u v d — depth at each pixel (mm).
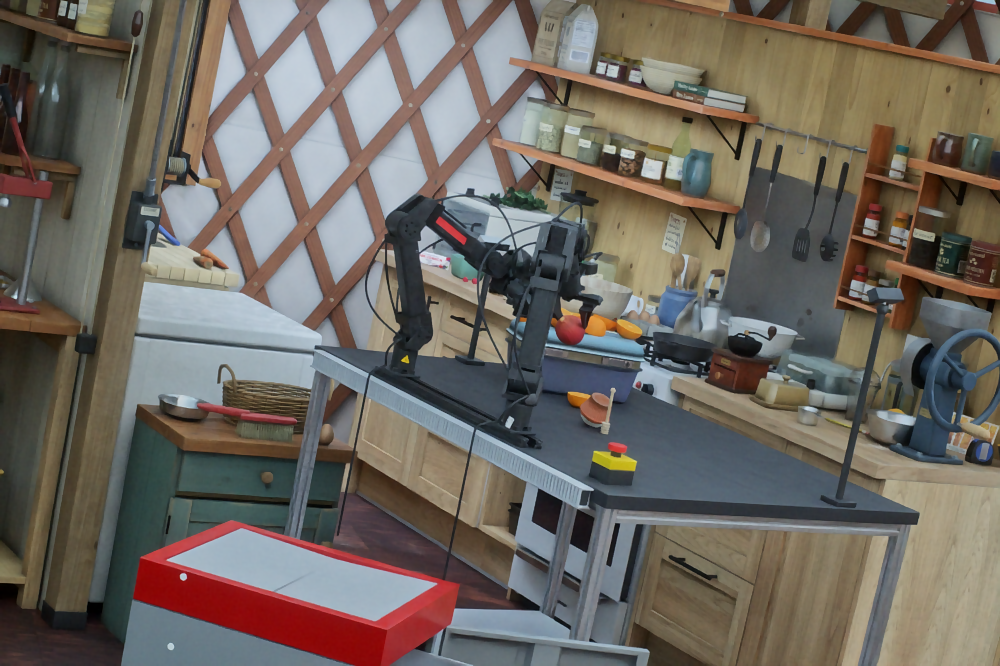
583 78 7878
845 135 7033
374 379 5522
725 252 7492
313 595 3917
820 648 6065
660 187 7562
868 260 6887
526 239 8106
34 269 6465
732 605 6401
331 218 8744
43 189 6064
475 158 8658
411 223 5422
